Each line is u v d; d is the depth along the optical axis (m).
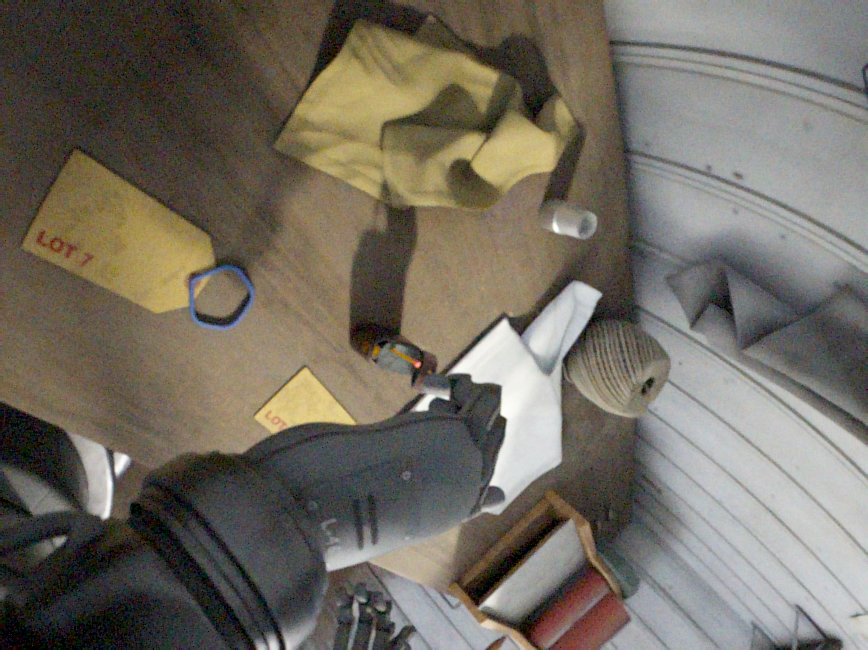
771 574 0.782
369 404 0.323
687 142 0.196
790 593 0.763
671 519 1.051
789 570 0.700
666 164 0.231
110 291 0.113
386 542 0.131
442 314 0.294
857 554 0.477
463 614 1.409
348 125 0.121
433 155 0.149
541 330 0.362
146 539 0.062
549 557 0.720
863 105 0.075
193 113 0.068
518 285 0.313
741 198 0.215
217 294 0.165
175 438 0.216
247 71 0.064
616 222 0.301
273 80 0.075
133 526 0.067
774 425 0.453
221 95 0.068
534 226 0.264
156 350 0.162
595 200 0.266
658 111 0.179
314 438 0.099
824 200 0.162
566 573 0.875
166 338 0.162
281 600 0.085
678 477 0.824
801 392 0.304
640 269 0.403
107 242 0.091
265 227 0.151
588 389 0.446
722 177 0.210
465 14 0.079
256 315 0.195
